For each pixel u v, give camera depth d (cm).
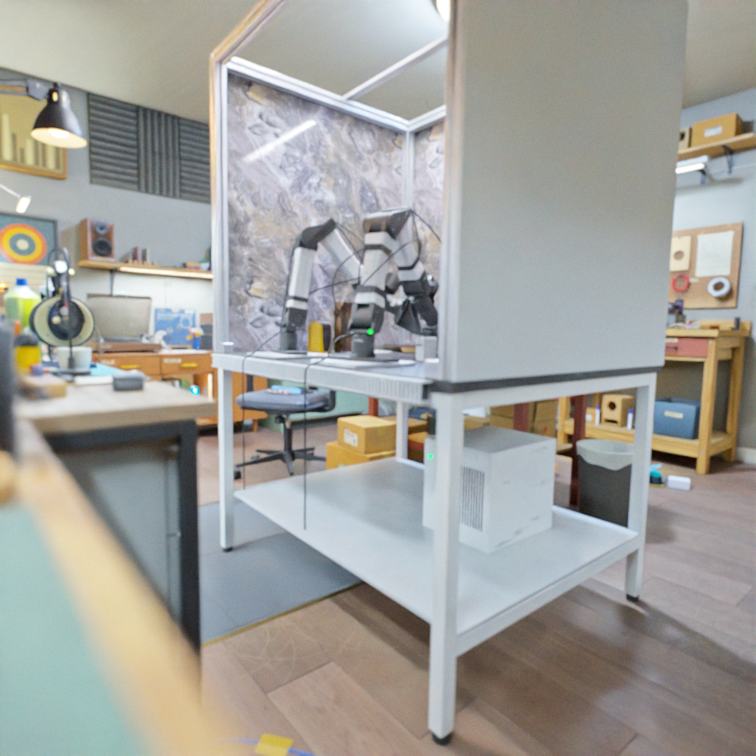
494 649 134.4
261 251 192.9
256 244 191.4
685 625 146.9
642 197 135.2
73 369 107.7
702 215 350.7
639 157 132.2
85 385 92.4
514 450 143.7
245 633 139.7
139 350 378.2
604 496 213.5
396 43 280.2
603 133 119.7
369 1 244.6
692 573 178.8
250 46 285.6
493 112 94.1
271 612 150.2
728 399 343.9
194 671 78.4
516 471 145.2
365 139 219.4
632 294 136.2
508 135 97.4
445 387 95.5
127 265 350.6
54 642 16.7
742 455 338.2
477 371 97.4
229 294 186.3
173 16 259.0
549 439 156.0
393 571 129.0
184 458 74.6
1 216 321.4
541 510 155.4
